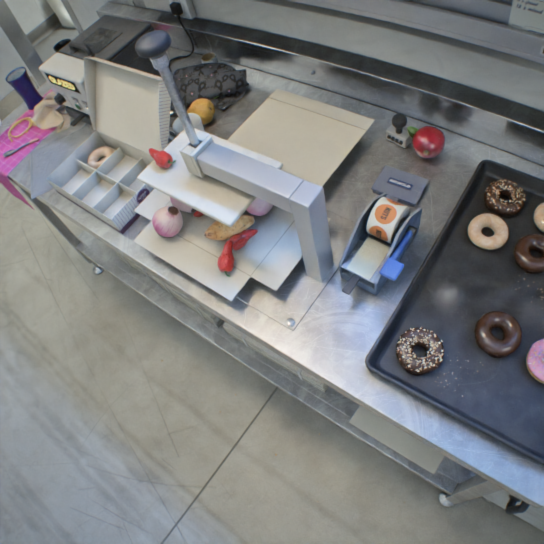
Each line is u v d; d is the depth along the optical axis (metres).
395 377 0.873
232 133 1.307
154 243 1.095
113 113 1.259
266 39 1.353
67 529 1.680
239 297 1.028
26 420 1.956
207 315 1.675
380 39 1.105
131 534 1.635
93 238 2.100
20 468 1.844
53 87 1.377
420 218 1.048
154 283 1.906
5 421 1.971
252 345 1.619
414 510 1.511
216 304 1.034
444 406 0.800
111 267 1.993
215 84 1.349
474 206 1.034
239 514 1.613
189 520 1.631
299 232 0.878
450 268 0.968
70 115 1.493
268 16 1.265
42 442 1.889
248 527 1.584
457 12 0.836
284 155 1.160
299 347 0.947
